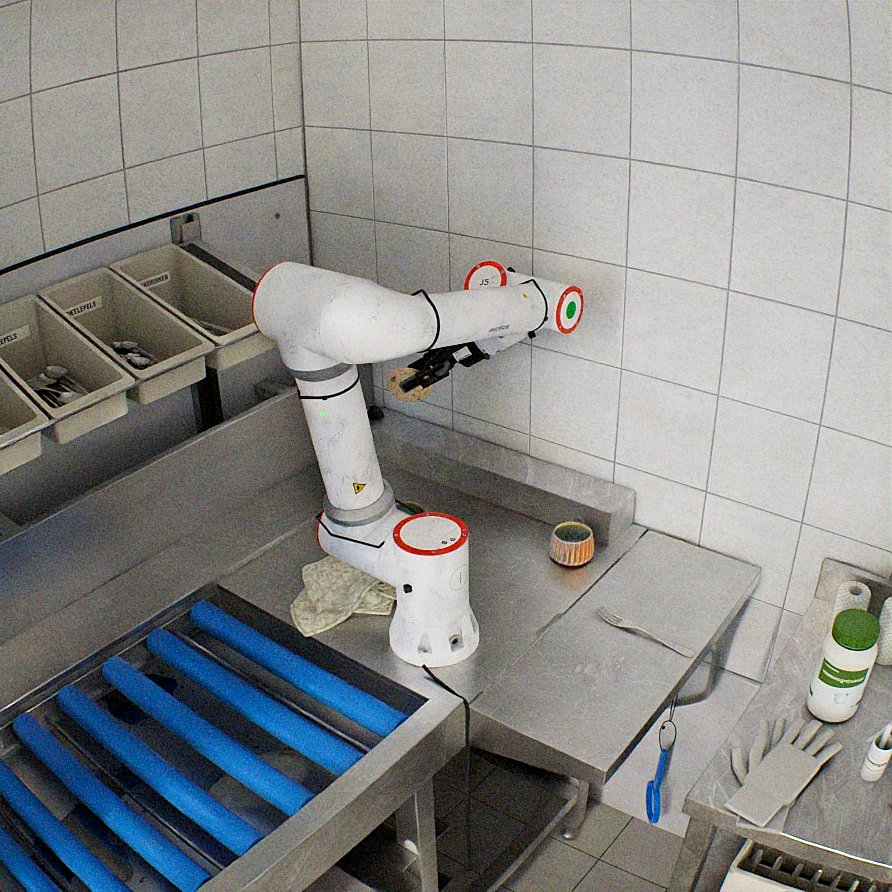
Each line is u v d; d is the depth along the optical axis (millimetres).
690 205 1493
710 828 1207
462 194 1778
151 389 1408
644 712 1343
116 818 1148
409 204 1869
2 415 1342
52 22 1366
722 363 1577
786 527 1613
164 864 1084
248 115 1833
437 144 1765
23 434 1210
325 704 1425
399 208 1890
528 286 1426
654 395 1689
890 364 1369
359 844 1453
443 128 1740
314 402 1325
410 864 1415
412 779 1306
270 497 1904
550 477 1838
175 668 1489
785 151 1344
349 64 1814
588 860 2046
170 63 1626
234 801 1290
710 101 1388
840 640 1242
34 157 1454
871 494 1477
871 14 1131
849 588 1430
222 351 1510
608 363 1726
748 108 1352
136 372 1375
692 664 1441
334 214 2014
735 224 1455
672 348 1627
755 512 1645
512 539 1779
